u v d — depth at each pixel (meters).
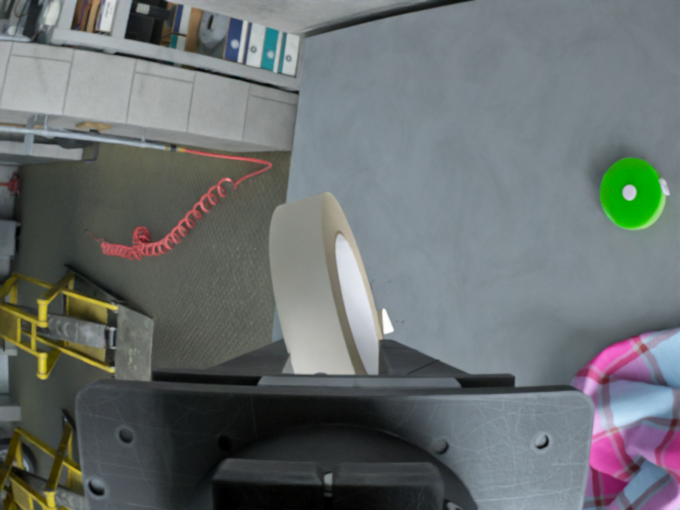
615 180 0.382
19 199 7.444
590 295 0.405
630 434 0.363
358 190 0.606
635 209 0.369
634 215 0.370
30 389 6.462
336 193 0.633
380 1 0.567
